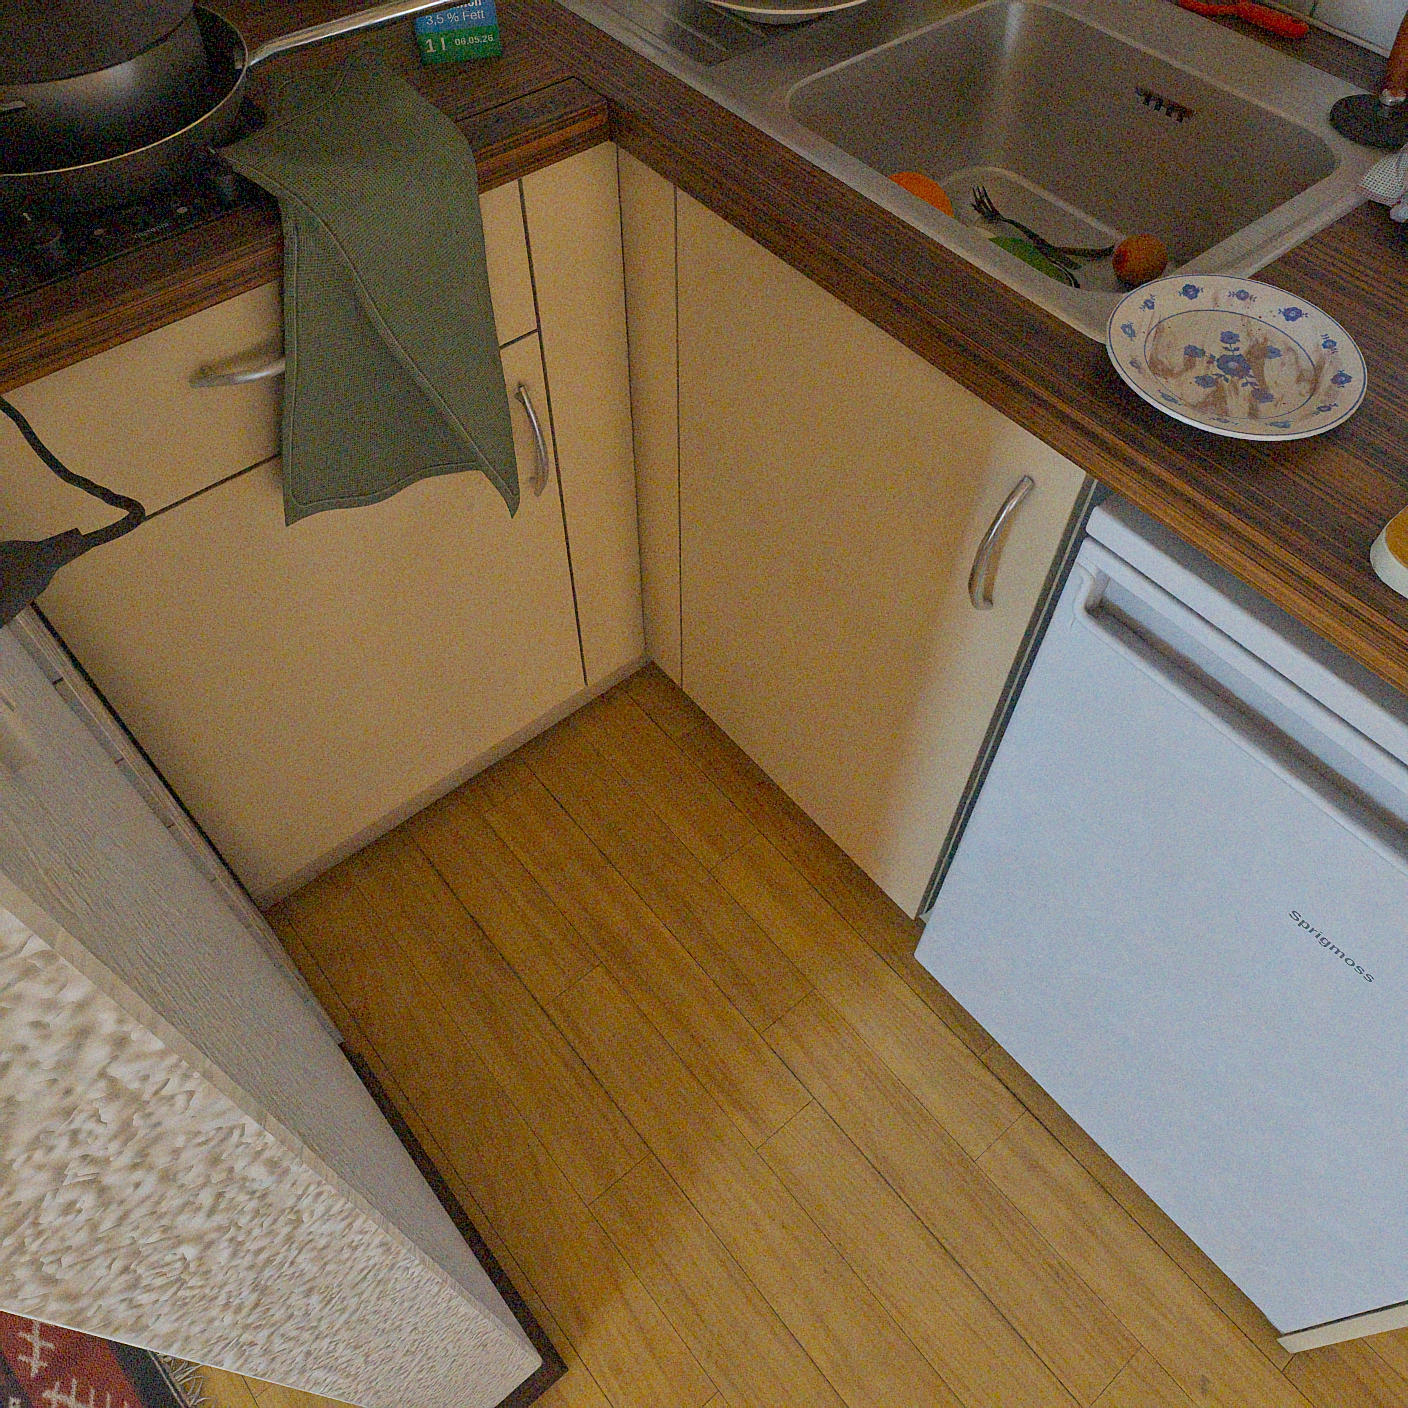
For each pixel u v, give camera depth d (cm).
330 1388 70.1
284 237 85.2
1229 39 103.8
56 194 81.8
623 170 104.4
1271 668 74.6
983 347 78.5
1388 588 66.3
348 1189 51.5
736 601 133.2
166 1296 45.4
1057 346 78.6
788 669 132.0
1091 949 109.6
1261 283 80.0
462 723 146.5
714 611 139.4
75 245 83.2
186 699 112.5
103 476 91.1
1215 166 103.0
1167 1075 110.9
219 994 51.3
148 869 57.1
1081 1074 124.9
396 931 151.2
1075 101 110.4
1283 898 84.6
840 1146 136.1
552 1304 126.1
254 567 107.3
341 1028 143.6
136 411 89.3
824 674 125.7
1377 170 89.2
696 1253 129.2
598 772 165.7
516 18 104.9
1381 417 74.8
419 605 126.2
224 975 59.1
